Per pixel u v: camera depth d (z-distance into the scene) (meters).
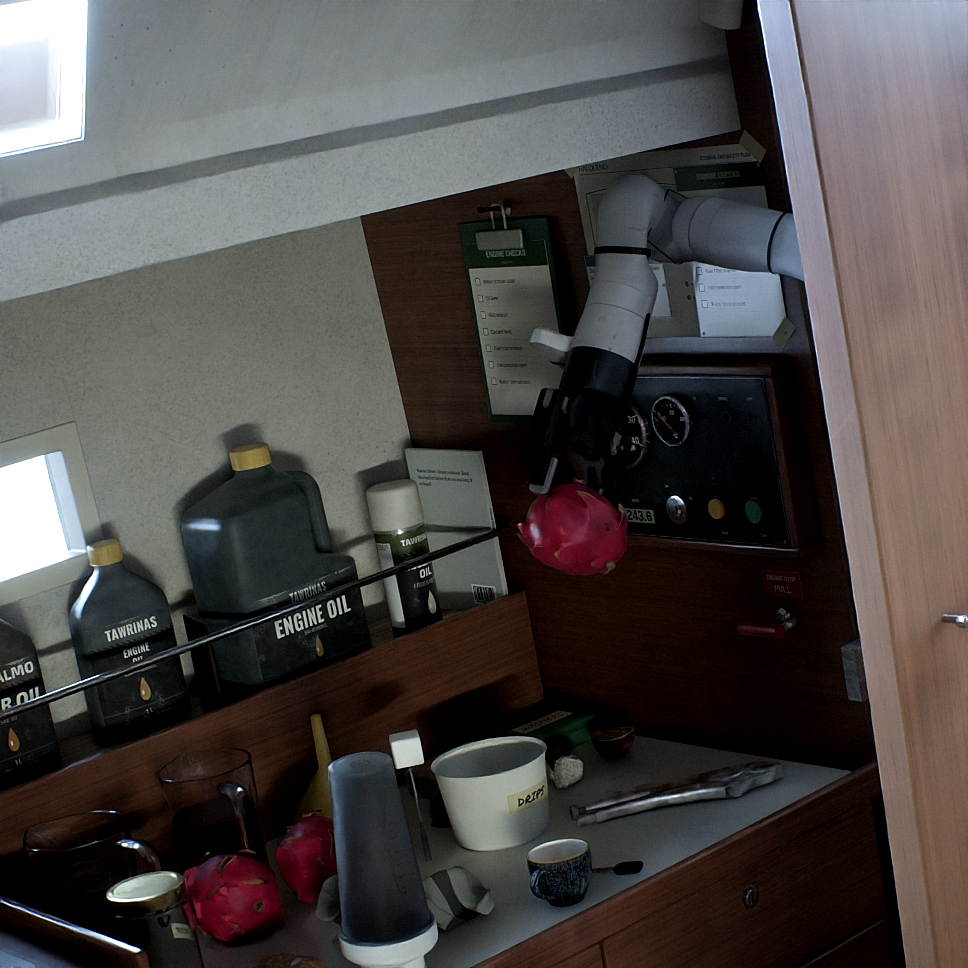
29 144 2.029
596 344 2.519
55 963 2.274
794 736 2.764
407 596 2.993
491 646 2.995
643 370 2.737
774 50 1.340
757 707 2.799
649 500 2.790
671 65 2.505
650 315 2.558
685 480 2.734
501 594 3.033
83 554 2.873
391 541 2.981
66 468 2.862
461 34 2.305
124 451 2.917
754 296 2.624
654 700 2.939
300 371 3.074
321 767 2.726
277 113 2.189
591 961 2.390
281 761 2.803
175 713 2.822
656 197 2.551
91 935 2.253
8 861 2.580
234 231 2.164
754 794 2.648
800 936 2.582
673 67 2.507
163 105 2.101
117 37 2.036
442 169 2.314
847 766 2.709
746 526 2.677
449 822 2.736
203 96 2.127
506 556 3.087
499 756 2.720
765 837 2.511
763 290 2.611
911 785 1.411
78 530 2.878
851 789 2.593
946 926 1.436
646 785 2.746
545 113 2.396
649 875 2.471
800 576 2.687
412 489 2.981
